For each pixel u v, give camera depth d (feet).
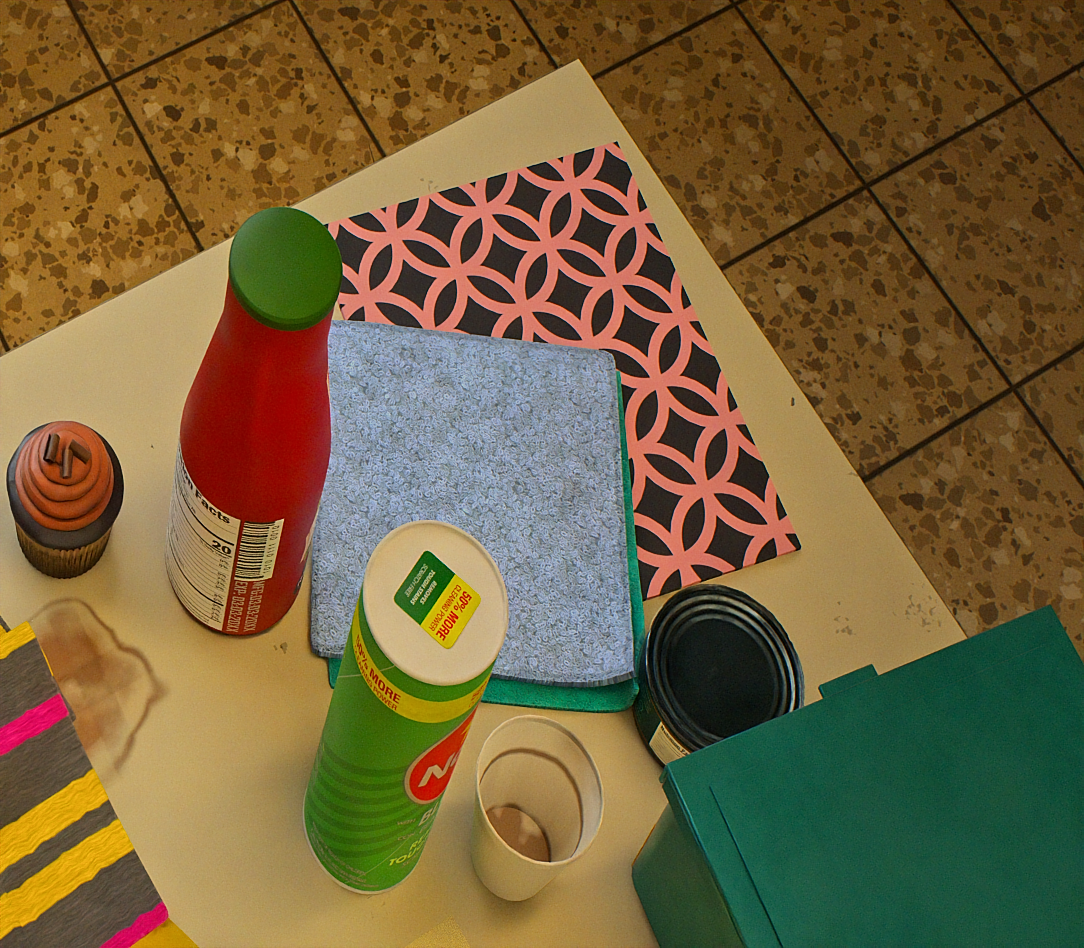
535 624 3.319
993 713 2.965
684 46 7.263
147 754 3.229
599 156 3.795
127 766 3.218
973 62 7.267
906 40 7.305
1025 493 6.451
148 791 3.200
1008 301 6.791
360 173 3.772
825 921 2.812
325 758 2.986
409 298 3.636
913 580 3.412
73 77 7.118
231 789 3.205
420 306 3.628
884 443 6.522
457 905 3.129
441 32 7.260
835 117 7.133
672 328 3.622
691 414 3.540
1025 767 2.927
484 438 3.480
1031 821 2.889
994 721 2.959
